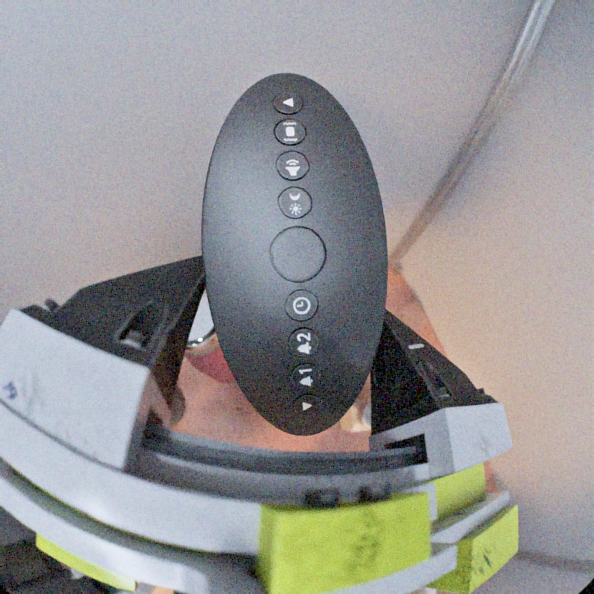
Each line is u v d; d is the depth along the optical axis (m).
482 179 0.257
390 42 0.111
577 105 0.072
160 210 0.187
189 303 0.068
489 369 0.325
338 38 0.105
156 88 0.099
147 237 0.205
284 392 0.092
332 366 0.093
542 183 0.169
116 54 0.065
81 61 0.054
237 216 0.082
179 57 0.088
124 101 0.095
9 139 0.055
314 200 0.084
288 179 0.082
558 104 0.096
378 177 0.264
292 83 0.076
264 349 0.089
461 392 0.066
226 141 0.078
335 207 0.085
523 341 0.252
